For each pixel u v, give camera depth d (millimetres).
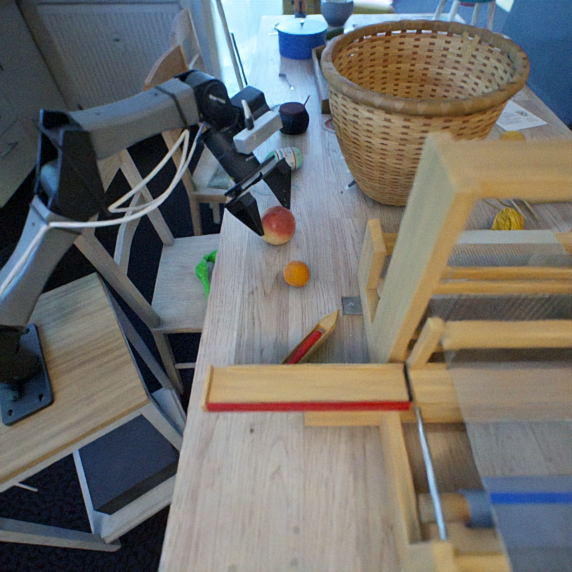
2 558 1034
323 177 911
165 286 1082
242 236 777
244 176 645
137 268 1740
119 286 836
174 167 2282
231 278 703
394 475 440
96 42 2128
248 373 453
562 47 2381
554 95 2457
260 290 683
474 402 428
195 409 541
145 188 1036
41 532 716
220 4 833
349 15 1622
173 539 439
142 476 939
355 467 489
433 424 524
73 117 463
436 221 303
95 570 1015
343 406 419
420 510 410
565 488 354
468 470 485
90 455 972
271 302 665
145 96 517
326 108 1110
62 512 1104
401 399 430
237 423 528
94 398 596
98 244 755
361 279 657
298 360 572
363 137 659
